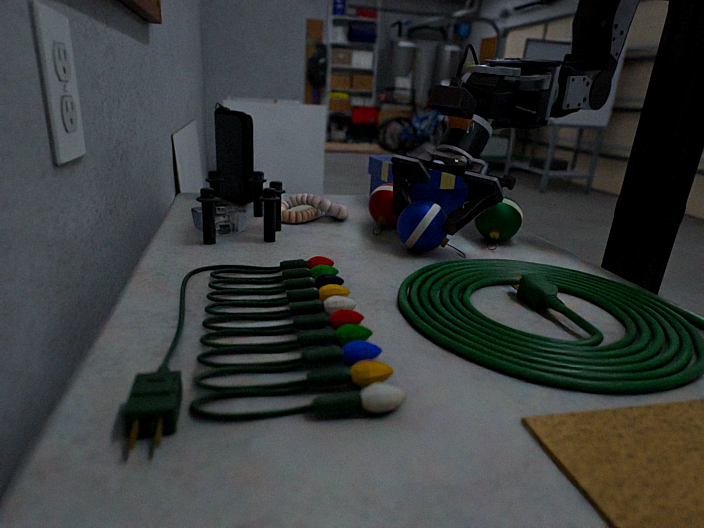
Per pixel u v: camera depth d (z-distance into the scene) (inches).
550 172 216.22
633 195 27.11
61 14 14.80
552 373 13.66
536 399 12.76
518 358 14.33
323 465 10.02
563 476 10.14
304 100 367.04
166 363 12.64
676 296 102.23
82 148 16.47
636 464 10.41
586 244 137.79
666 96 24.92
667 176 25.51
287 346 14.27
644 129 26.35
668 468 10.35
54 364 14.17
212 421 11.13
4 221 11.36
